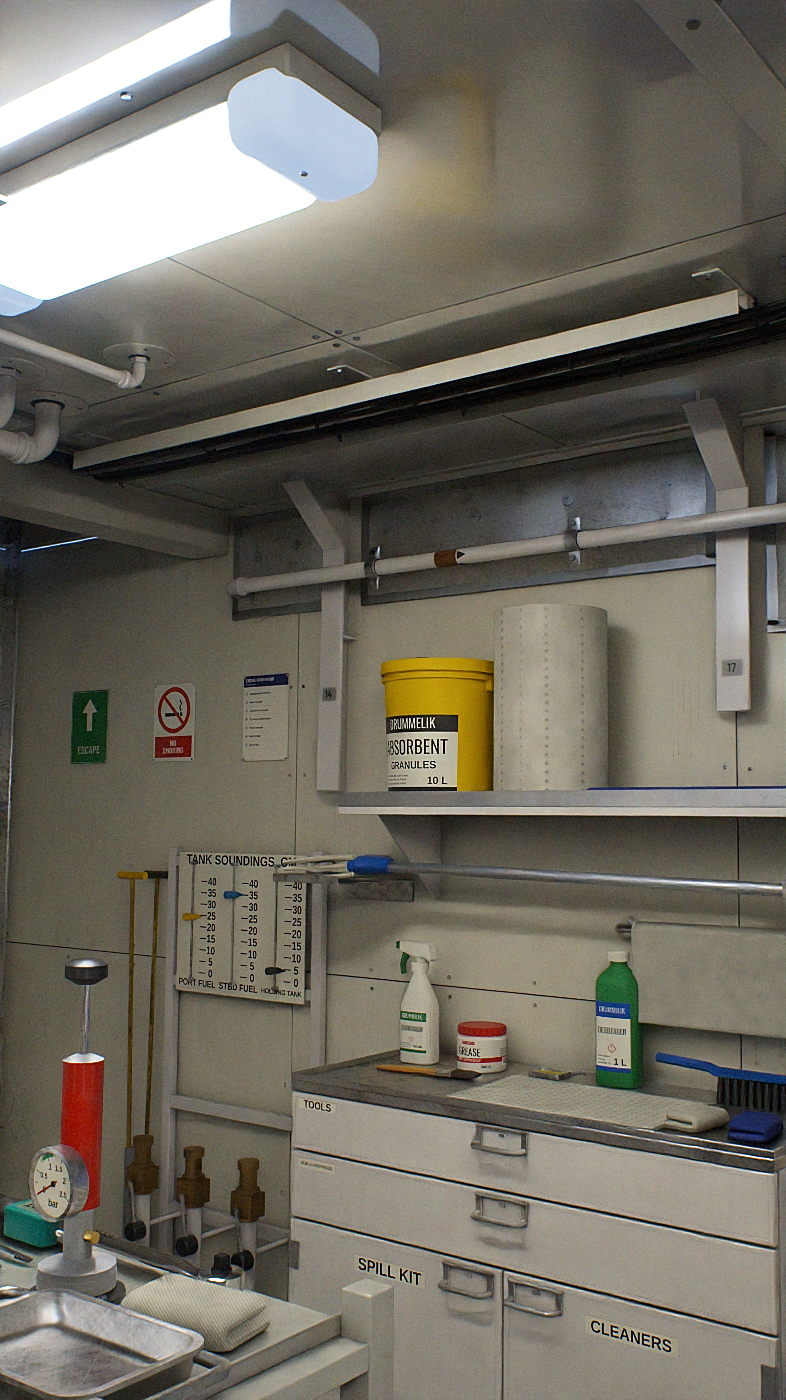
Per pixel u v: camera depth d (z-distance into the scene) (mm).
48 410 2502
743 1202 2007
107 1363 961
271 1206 3136
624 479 2687
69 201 1534
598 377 2165
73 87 1437
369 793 2667
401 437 2735
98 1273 1081
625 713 2678
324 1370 969
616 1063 2506
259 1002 3212
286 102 1342
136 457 2712
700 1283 2038
